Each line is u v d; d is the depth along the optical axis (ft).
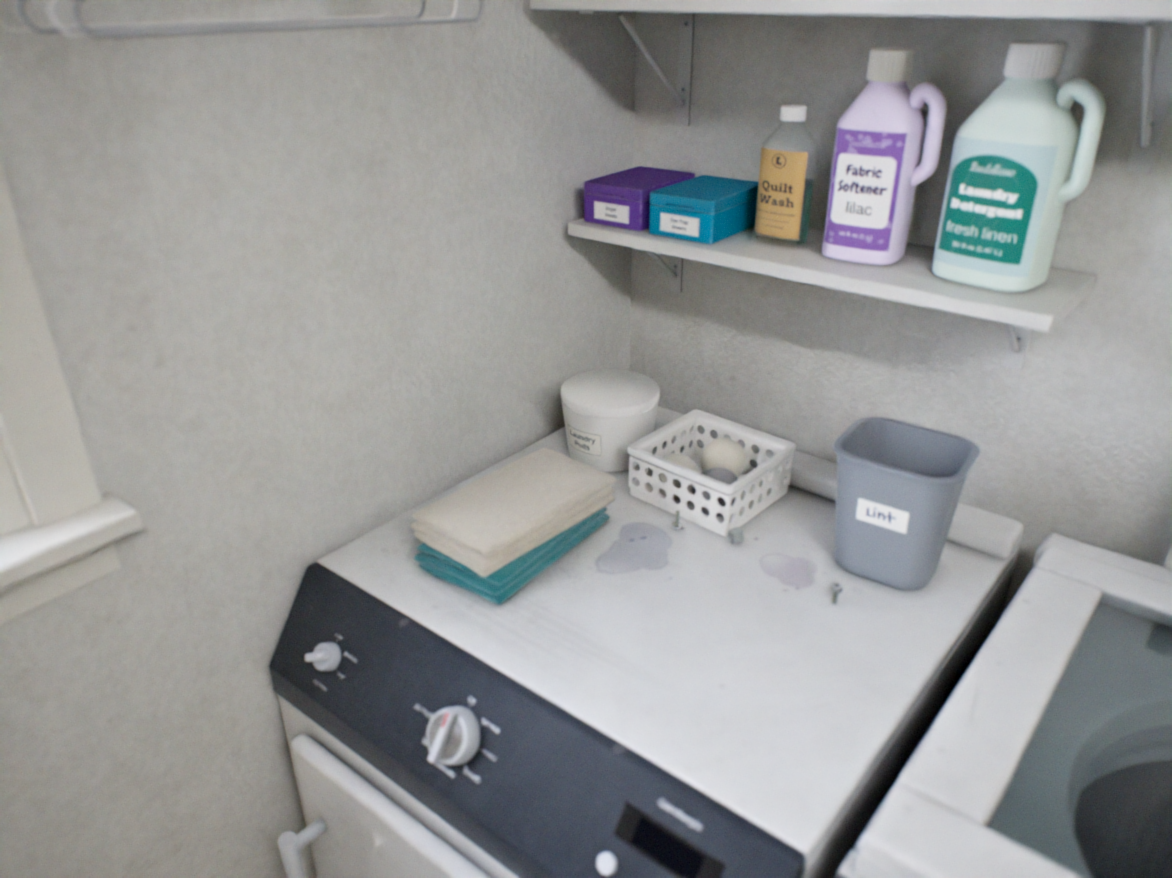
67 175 2.718
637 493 4.243
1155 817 3.489
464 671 3.256
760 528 4.021
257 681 3.868
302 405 3.630
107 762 3.413
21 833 3.226
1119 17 2.575
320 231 3.459
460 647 3.331
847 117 3.595
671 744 2.896
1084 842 3.537
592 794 2.888
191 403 3.249
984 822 2.435
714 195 4.072
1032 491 4.129
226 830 3.980
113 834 3.528
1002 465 4.173
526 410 4.765
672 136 4.651
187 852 3.844
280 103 3.181
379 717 3.419
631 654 3.280
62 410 2.860
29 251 2.697
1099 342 3.725
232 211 3.158
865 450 3.778
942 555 3.826
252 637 3.777
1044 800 2.695
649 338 5.235
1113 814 3.483
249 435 3.477
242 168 3.141
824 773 2.788
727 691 3.108
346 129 3.419
